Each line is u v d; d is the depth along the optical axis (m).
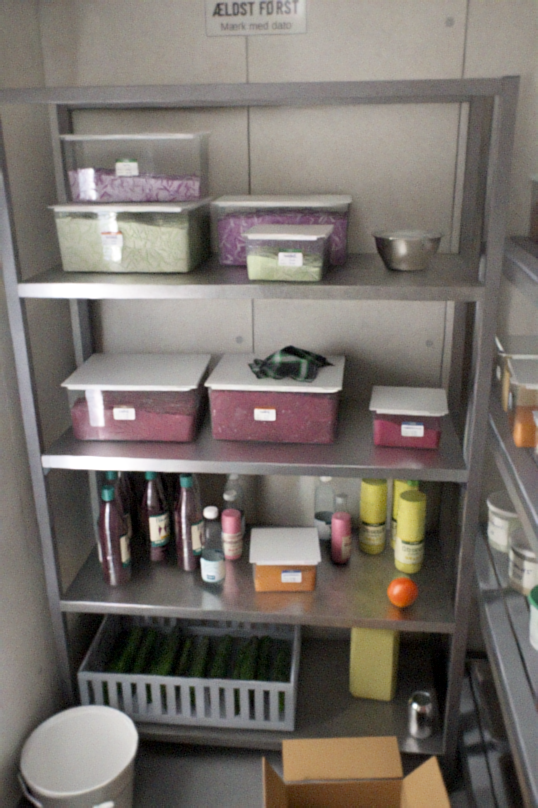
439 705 2.341
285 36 1.835
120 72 1.906
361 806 1.892
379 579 2.020
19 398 1.837
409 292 1.563
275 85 1.455
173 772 2.110
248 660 2.207
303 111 1.891
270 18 1.822
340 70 1.848
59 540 2.116
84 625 2.337
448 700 1.926
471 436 1.670
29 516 1.913
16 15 1.768
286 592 1.969
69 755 2.009
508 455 1.595
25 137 1.833
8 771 1.830
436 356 2.076
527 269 1.462
